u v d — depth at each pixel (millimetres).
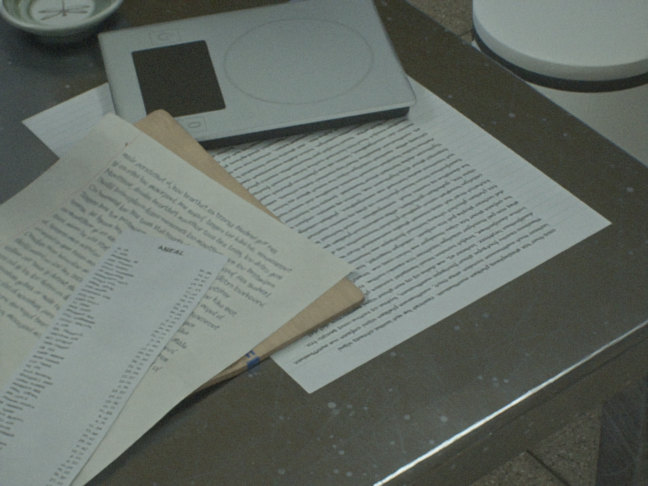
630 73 2043
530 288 1121
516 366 1071
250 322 1100
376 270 1139
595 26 2073
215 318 1103
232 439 1037
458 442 1031
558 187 1192
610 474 1277
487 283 1126
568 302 1110
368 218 1176
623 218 1167
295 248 1148
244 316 1104
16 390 1064
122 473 1021
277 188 1203
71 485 1010
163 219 1170
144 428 1036
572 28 2071
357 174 1210
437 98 1269
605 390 1101
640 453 1237
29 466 1018
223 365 1071
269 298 1115
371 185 1201
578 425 2210
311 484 1009
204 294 1119
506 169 1208
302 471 1017
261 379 1072
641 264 1133
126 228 1167
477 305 1112
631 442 1237
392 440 1032
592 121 2079
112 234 1164
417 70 1295
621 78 2045
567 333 1090
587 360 1074
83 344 1086
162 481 1015
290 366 1079
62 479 1011
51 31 1315
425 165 1214
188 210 1174
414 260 1144
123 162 1204
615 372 1097
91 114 1272
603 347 1080
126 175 1197
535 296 1115
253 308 1109
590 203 1179
